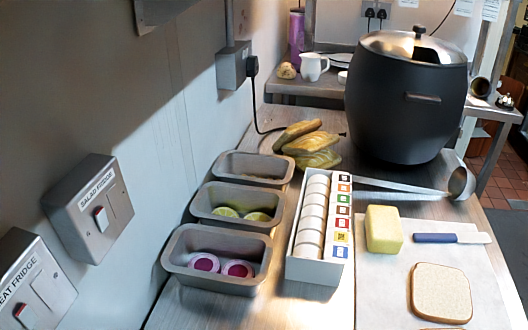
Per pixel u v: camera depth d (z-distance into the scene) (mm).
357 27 1514
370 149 806
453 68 631
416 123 684
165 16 362
